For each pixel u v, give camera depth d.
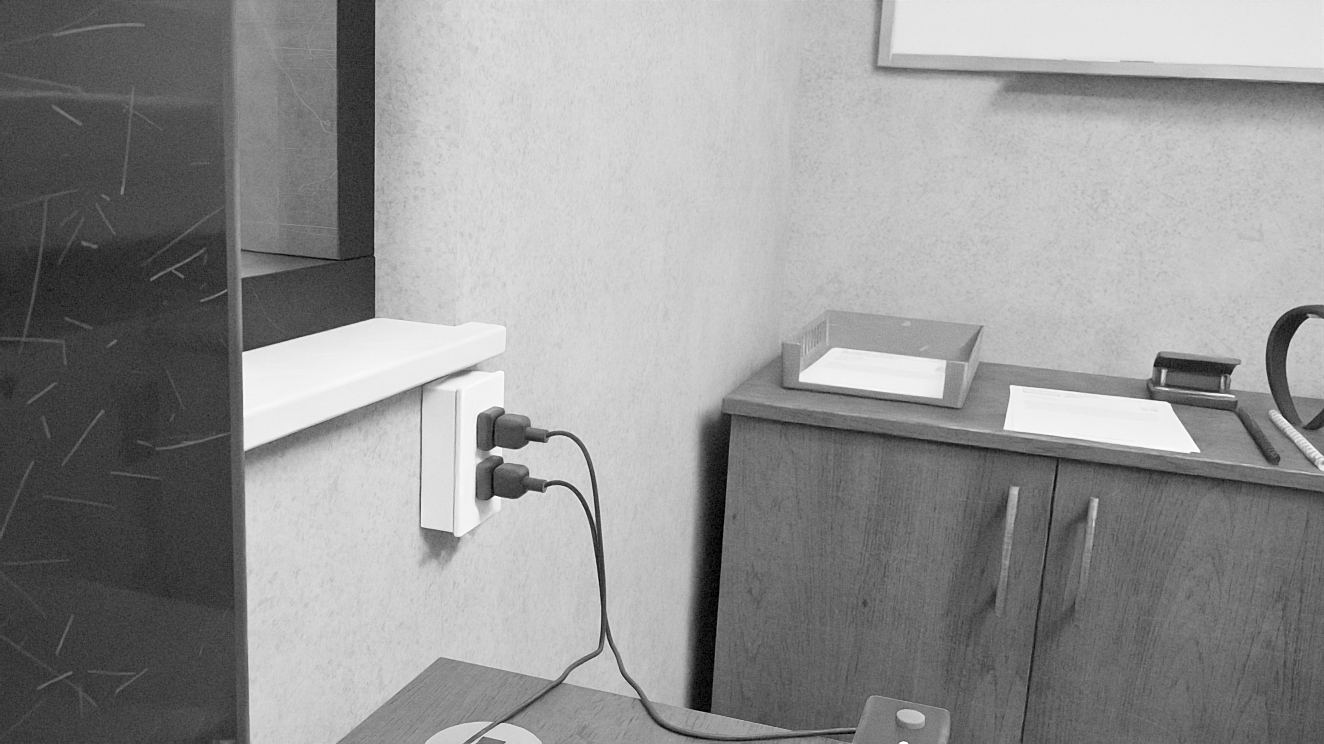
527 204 1.012
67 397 0.281
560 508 1.169
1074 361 1.923
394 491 0.853
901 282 1.987
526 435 0.882
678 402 1.520
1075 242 1.889
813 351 1.855
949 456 1.500
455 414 0.866
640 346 1.347
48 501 0.279
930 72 1.912
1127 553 1.452
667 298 1.423
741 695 1.653
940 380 1.719
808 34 1.961
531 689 0.808
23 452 0.270
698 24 1.412
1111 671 1.485
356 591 0.819
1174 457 1.404
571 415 1.167
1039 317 1.927
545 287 1.069
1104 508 1.451
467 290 0.924
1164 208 1.839
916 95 1.925
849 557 1.566
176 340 0.314
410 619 0.899
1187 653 1.452
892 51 1.912
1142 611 1.459
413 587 0.897
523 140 0.989
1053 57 1.838
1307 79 1.692
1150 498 1.432
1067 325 1.916
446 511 0.883
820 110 1.978
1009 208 1.911
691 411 1.584
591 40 1.104
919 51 1.899
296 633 0.755
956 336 1.890
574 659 1.259
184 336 0.317
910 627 1.557
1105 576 1.466
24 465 0.271
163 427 0.313
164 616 0.322
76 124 0.273
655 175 1.326
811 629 1.602
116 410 0.296
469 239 0.918
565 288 1.114
